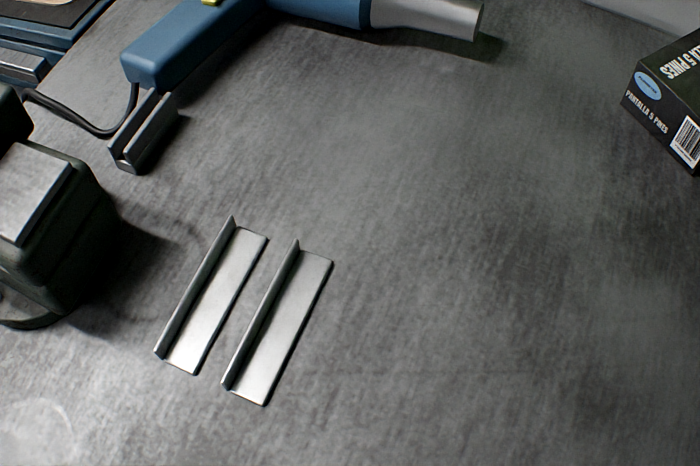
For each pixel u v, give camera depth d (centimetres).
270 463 31.2
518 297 36.2
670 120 40.3
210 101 45.0
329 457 31.4
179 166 41.8
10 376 33.4
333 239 38.5
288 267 36.6
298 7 46.8
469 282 36.8
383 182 40.8
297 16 50.1
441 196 40.1
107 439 31.6
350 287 36.8
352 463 31.2
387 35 48.6
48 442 31.3
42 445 31.2
